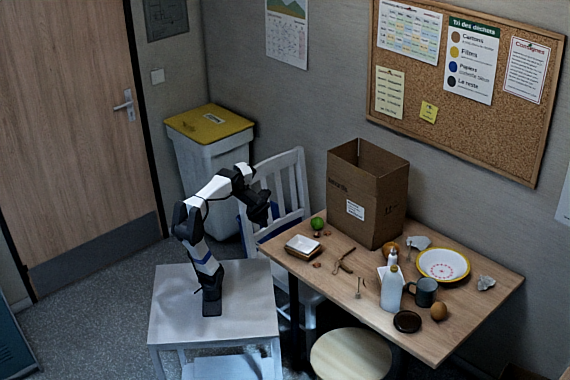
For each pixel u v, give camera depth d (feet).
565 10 5.114
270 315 6.360
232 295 6.655
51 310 9.856
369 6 7.007
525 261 6.840
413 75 6.989
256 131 10.236
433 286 6.587
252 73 9.627
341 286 6.935
